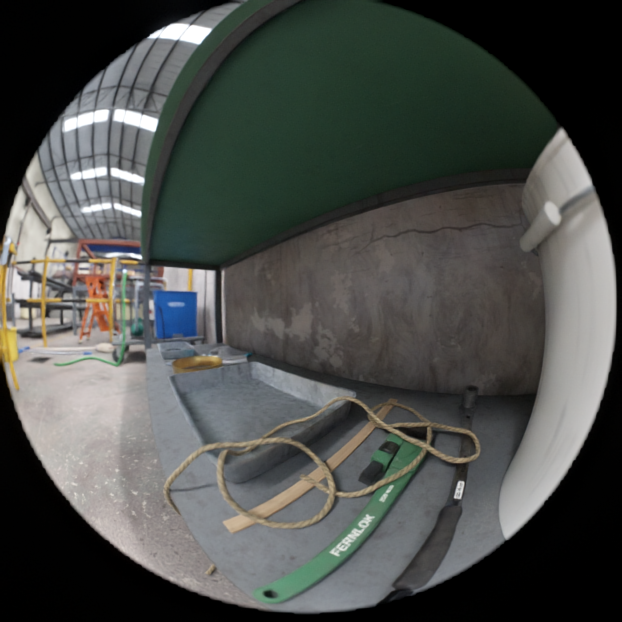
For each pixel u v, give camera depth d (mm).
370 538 80
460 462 135
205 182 413
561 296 54
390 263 566
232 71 118
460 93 99
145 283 955
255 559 53
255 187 478
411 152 310
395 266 555
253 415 376
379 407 393
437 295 465
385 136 278
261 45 76
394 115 215
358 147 325
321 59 112
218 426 315
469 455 144
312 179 458
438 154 289
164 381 505
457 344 419
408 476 153
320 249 766
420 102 164
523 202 91
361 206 556
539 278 235
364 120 243
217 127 239
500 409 227
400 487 139
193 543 89
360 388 520
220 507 122
